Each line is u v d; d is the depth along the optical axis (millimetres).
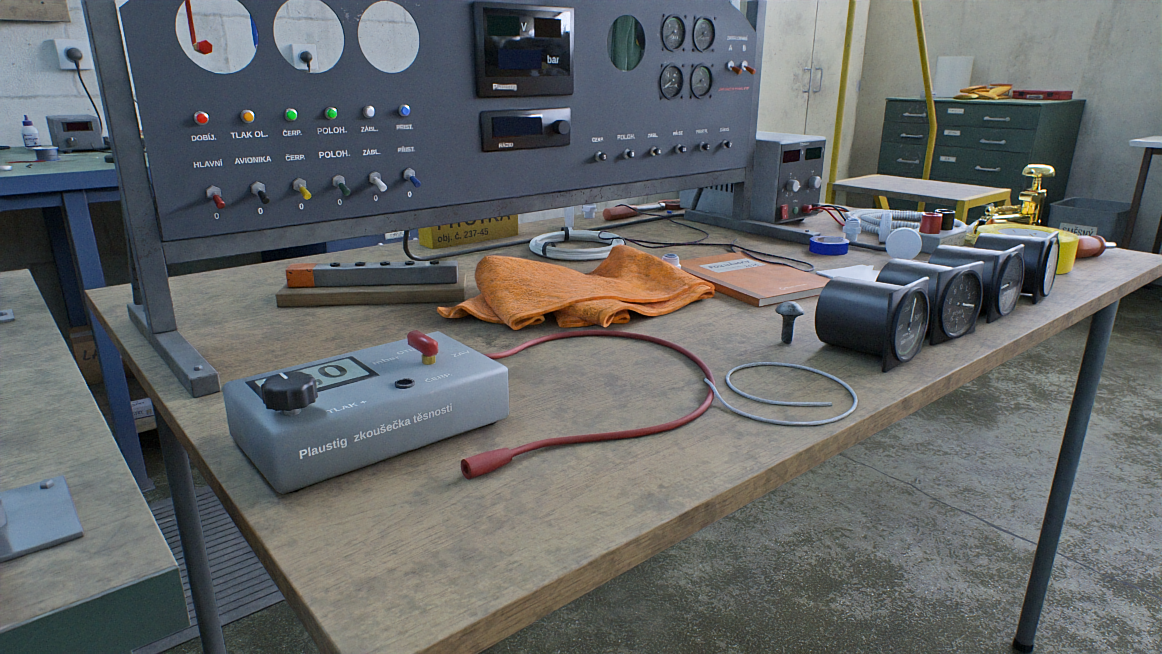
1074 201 4040
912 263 873
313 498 538
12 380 639
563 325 884
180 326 891
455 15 925
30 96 2239
